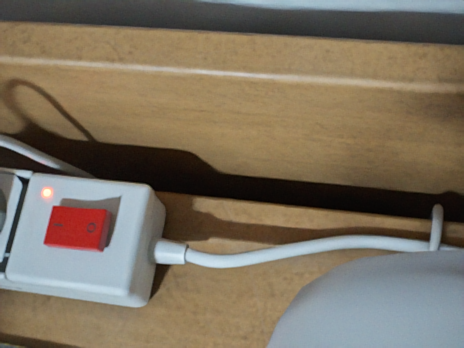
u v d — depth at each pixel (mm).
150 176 440
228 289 367
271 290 363
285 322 126
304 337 116
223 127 348
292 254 357
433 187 378
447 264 110
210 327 362
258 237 374
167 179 440
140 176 443
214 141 367
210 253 353
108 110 351
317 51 292
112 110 350
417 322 103
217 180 426
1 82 340
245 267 370
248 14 339
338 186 401
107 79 317
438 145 326
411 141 327
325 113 314
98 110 353
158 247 356
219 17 346
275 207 378
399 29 329
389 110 301
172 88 315
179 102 328
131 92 326
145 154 403
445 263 110
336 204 432
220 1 345
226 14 344
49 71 319
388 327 105
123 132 376
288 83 293
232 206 382
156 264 378
